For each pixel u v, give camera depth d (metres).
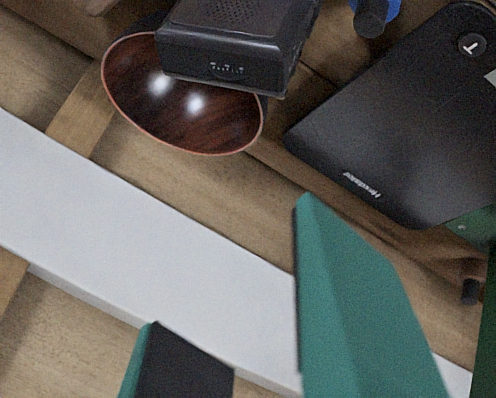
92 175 0.433
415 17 0.329
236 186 0.553
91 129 0.452
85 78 0.464
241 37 0.243
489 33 0.299
